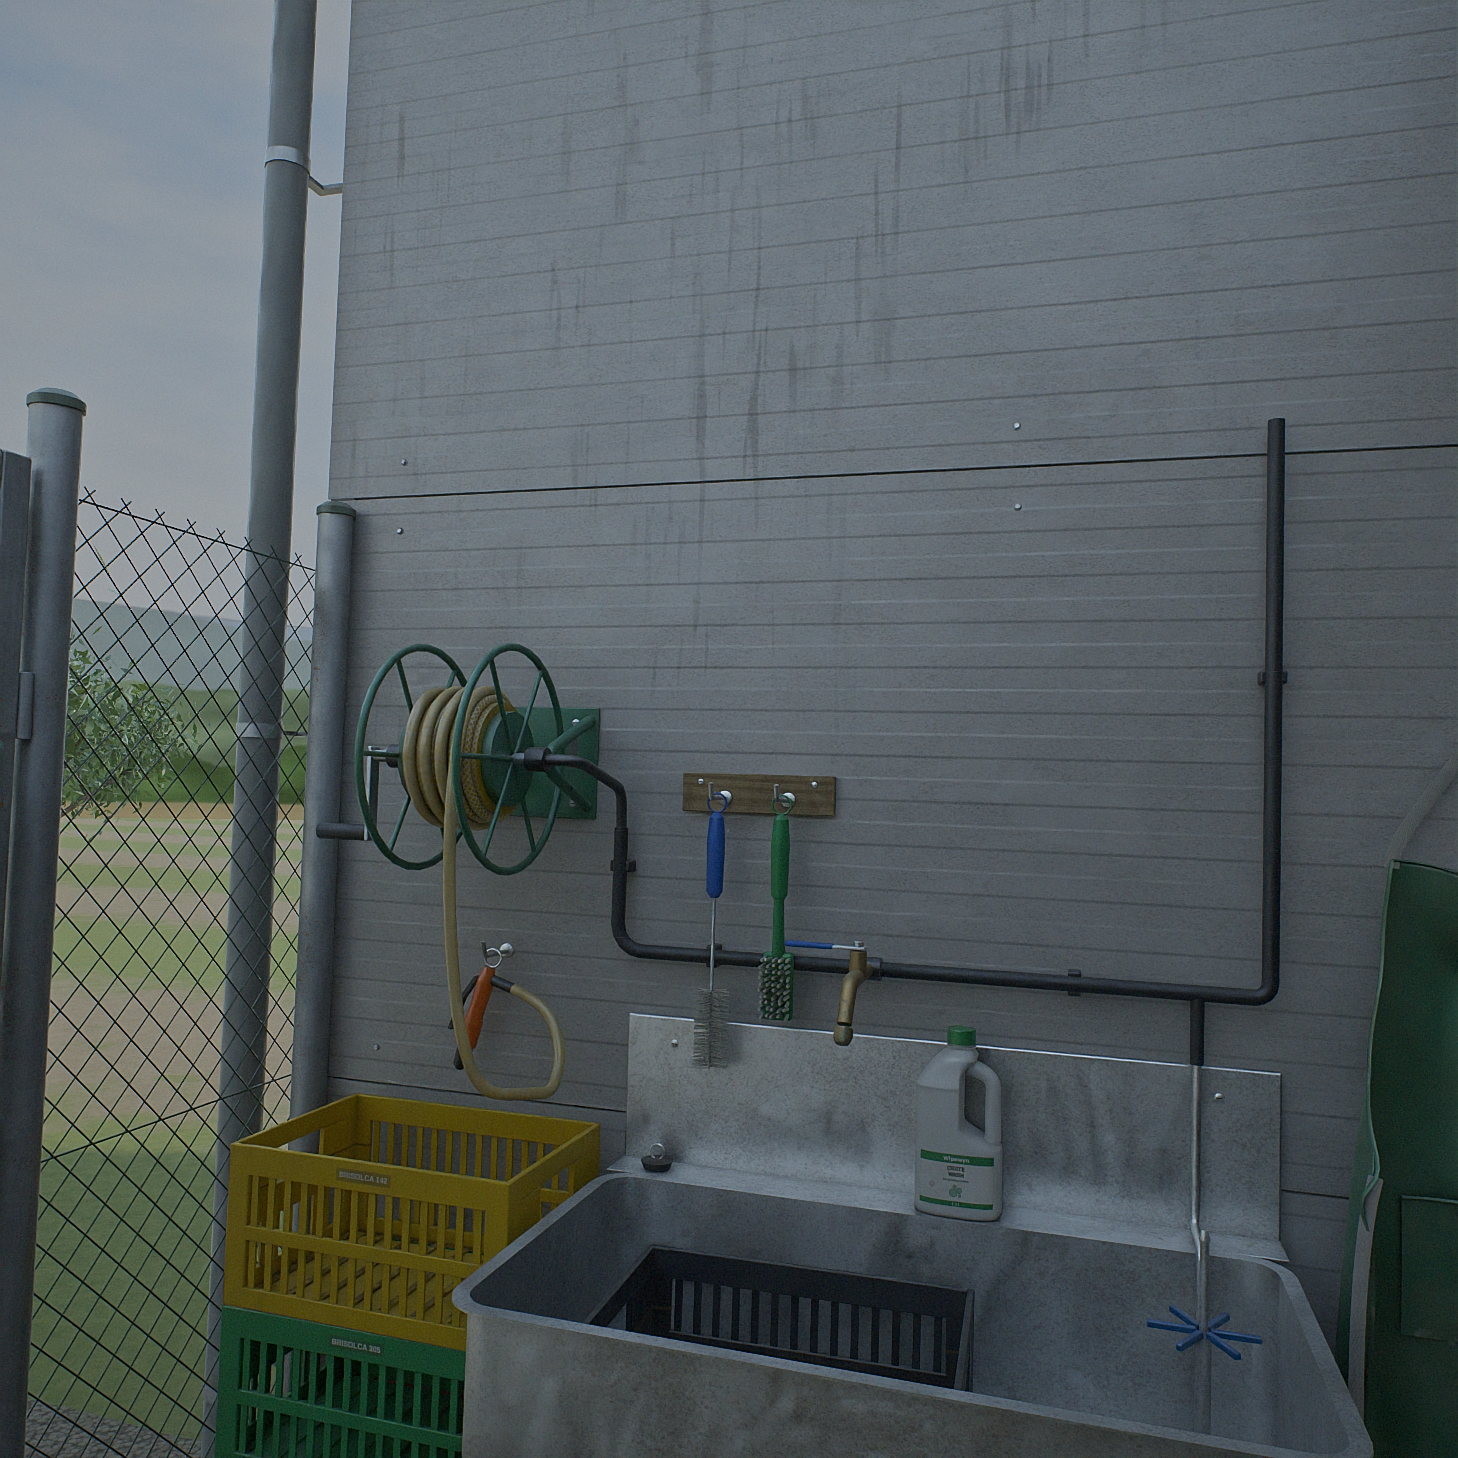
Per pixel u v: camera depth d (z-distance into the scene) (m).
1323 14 1.621
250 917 1.959
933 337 1.757
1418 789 1.538
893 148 1.790
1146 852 1.631
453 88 2.024
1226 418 1.630
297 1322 1.597
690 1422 1.206
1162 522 1.648
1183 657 1.631
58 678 1.438
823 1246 1.633
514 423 1.955
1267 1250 1.512
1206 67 1.663
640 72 1.921
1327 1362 1.212
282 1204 1.744
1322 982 1.559
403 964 1.963
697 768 1.830
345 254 2.071
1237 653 1.611
